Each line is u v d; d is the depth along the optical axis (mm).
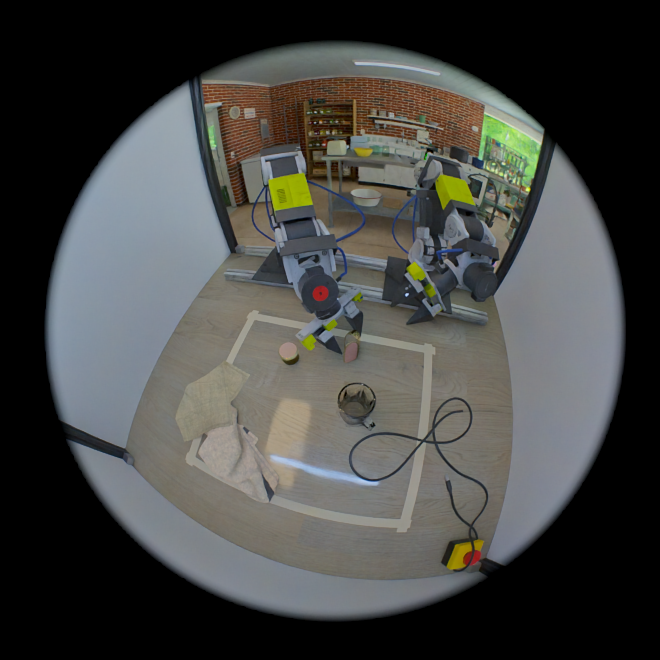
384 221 2532
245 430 418
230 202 3167
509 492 272
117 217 255
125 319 376
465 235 302
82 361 224
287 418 440
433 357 516
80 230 153
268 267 657
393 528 292
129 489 196
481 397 444
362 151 1609
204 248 641
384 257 2072
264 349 540
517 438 347
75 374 196
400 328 568
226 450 362
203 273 672
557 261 282
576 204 158
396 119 2447
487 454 360
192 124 309
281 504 330
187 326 589
